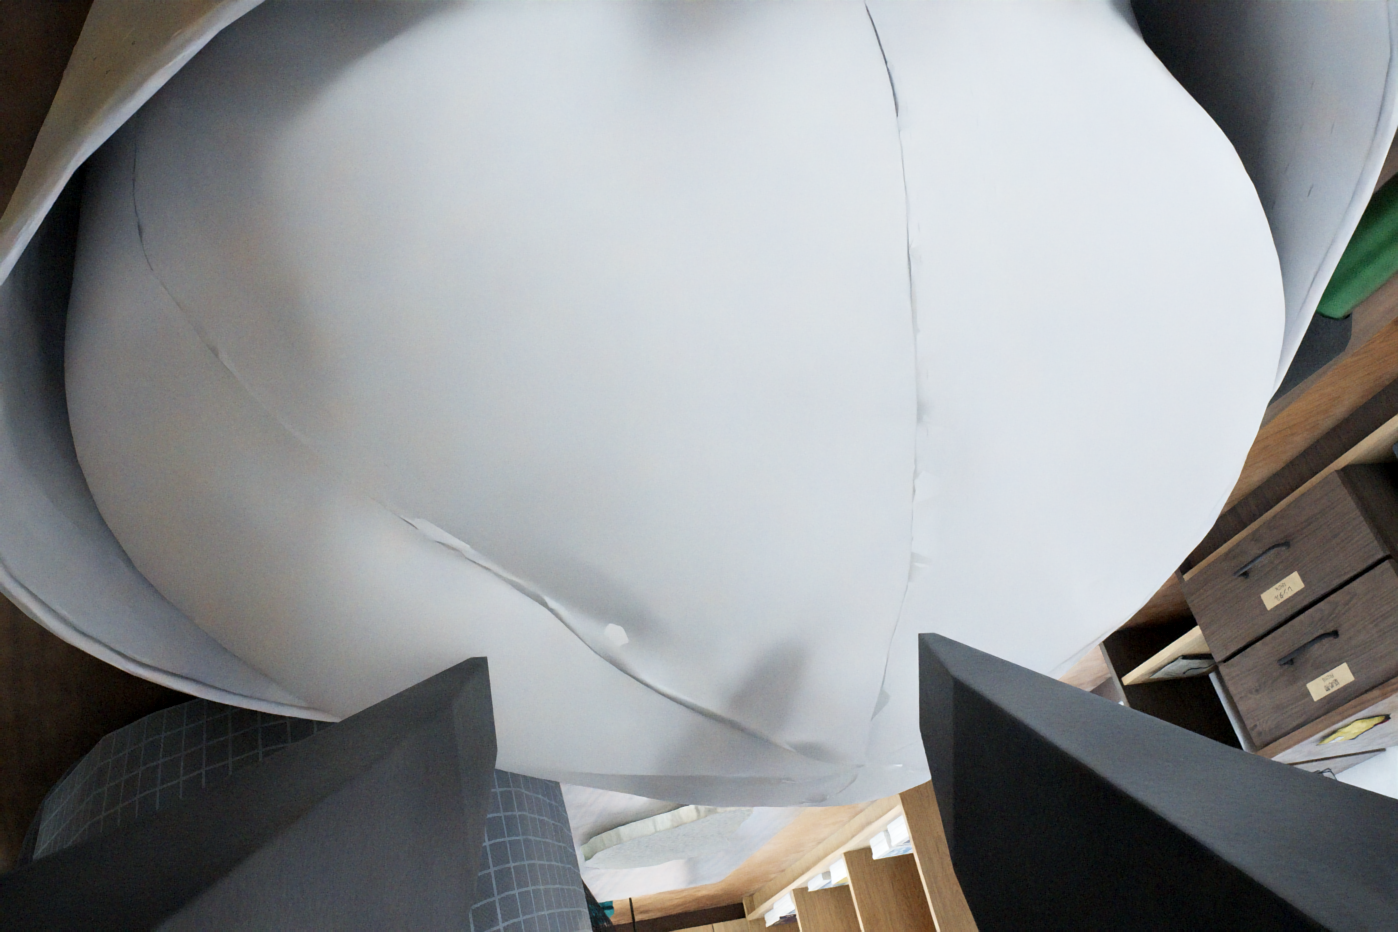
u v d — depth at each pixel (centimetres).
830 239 12.1
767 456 12.7
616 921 488.7
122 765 33.1
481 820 10.7
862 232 12.2
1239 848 6.0
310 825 7.3
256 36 13.9
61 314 19.0
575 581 14.2
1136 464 14.4
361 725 9.2
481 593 15.0
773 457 12.7
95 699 37.7
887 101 12.3
